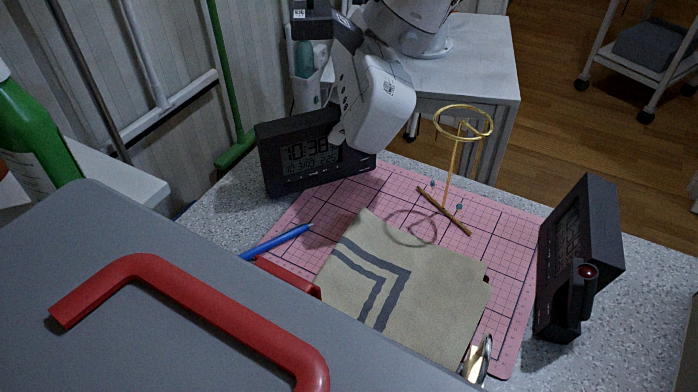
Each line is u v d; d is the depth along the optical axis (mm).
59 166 462
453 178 617
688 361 418
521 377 428
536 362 438
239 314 272
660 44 2069
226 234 549
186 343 270
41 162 445
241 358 263
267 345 259
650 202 1824
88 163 594
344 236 514
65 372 258
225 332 271
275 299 291
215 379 255
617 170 1949
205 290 284
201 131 1557
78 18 1056
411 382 254
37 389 251
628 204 1817
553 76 2481
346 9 1938
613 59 2177
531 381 425
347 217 564
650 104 2112
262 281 300
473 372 382
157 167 1435
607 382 425
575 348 448
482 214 567
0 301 290
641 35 2129
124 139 1221
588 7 3088
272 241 525
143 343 270
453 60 955
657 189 1873
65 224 335
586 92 2372
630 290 494
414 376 256
